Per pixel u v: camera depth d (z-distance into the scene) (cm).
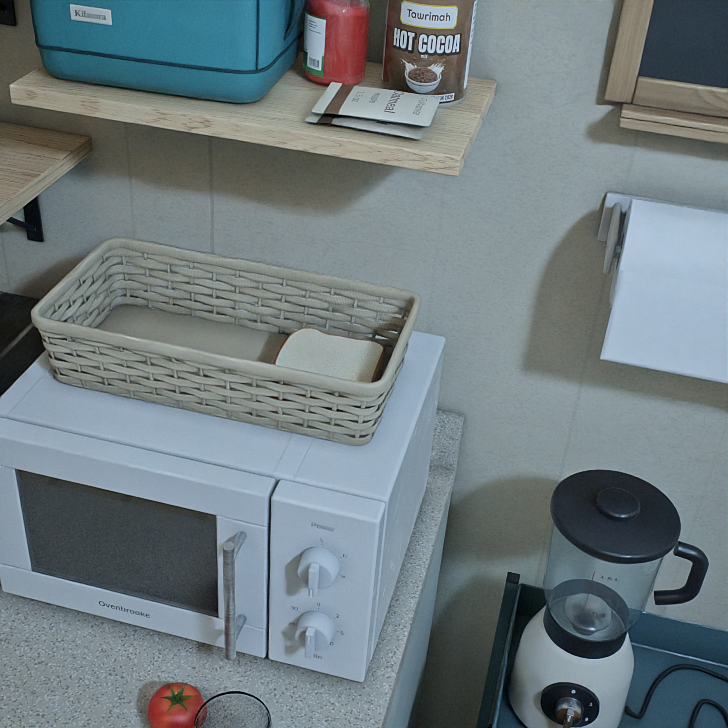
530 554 152.0
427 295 132.4
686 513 140.8
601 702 125.7
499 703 128.0
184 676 113.2
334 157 125.1
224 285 122.0
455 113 105.4
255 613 110.2
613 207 118.5
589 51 110.7
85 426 107.0
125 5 98.6
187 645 116.7
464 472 146.8
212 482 101.4
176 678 112.9
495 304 130.6
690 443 134.5
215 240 136.1
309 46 107.8
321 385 102.0
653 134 113.8
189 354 104.1
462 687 172.0
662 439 135.2
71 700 109.7
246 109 102.6
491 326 132.5
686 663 143.3
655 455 136.9
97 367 115.0
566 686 124.3
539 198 121.3
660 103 110.0
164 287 131.2
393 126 98.8
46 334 108.0
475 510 150.1
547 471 142.9
